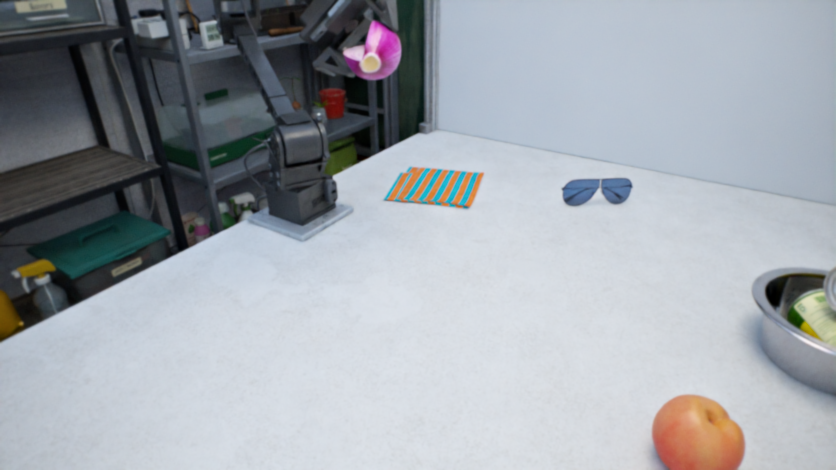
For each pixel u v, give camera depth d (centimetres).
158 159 152.5
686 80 110.9
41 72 153.7
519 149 135.2
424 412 59.8
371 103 220.5
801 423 58.2
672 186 114.4
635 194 110.9
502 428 57.7
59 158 158.8
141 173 148.3
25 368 66.2
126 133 179.4
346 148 225.1
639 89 116.6
